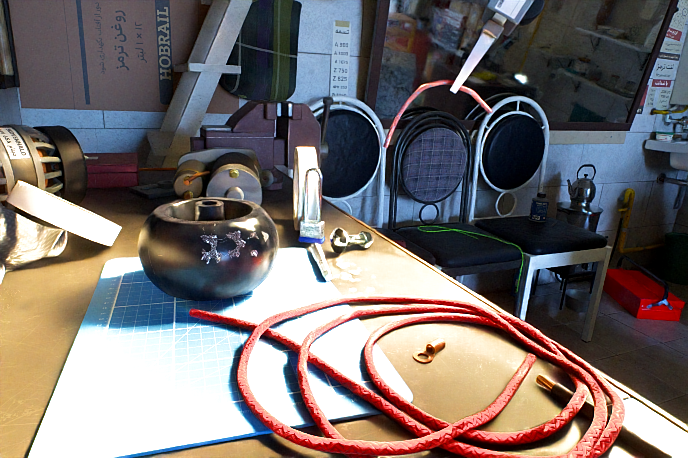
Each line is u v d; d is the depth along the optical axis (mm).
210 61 1213
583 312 2395
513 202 2446
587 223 2313
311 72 1832
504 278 2582
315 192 585
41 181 607
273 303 425
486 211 2391
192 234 384
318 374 325
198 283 388
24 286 441
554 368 351
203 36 1549
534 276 2672
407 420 277
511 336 394
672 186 2935
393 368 336
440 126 1977
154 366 325
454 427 264
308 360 336
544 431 273
